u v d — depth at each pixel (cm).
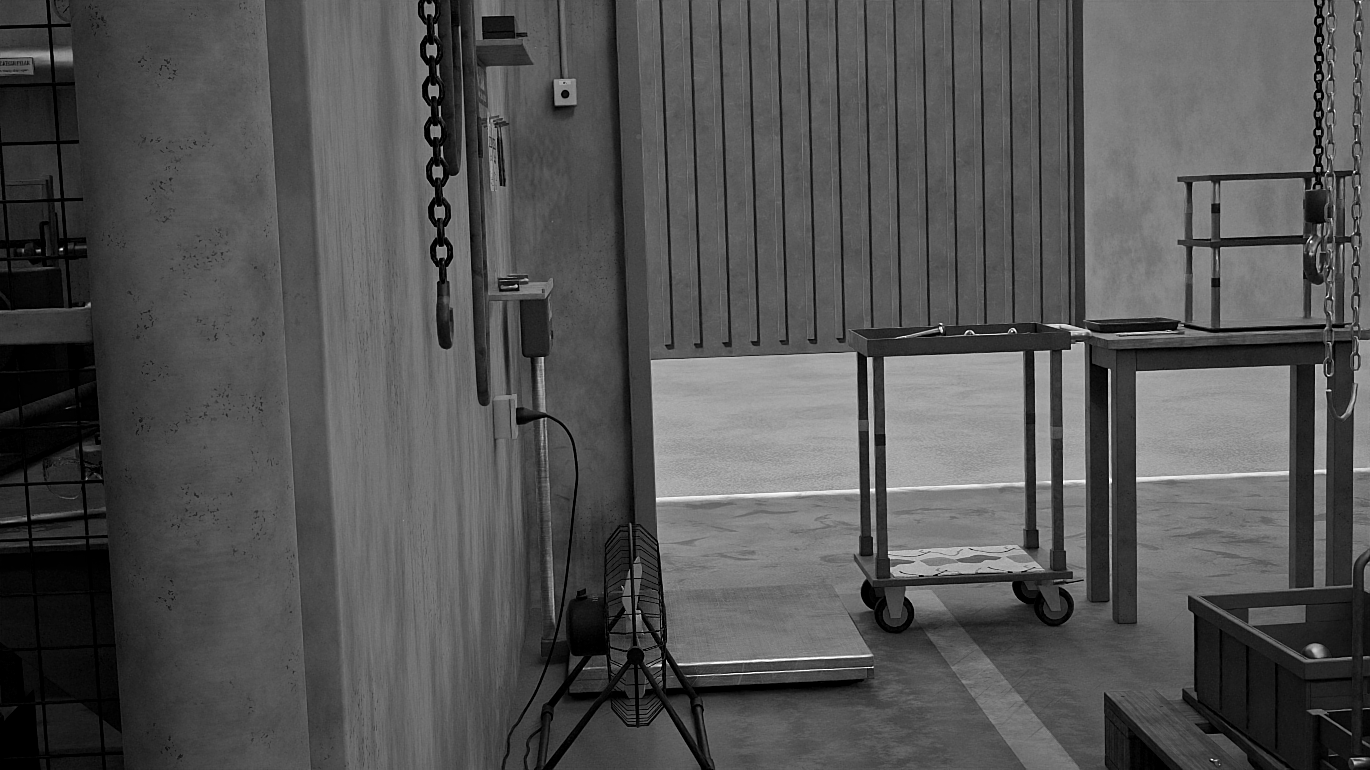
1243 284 1179.5
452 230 267.7
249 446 123.3
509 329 404.0
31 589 157.1
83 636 157.8
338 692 148.9
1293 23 1161.8
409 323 206.6
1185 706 310.2
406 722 189.4
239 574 123.4
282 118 143.4
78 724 362.6
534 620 440.2
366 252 172.6
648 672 311.3
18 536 155.4
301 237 144.5
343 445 153.4
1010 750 325.5
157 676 123.2
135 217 119.3
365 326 169.9
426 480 218.2
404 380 199.5
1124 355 409.2
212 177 120.2
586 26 438.3
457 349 268.3
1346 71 1167.3
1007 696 360.1
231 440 122.4
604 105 440.7
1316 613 305.8
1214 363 411.0
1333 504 416.2
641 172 434.6
